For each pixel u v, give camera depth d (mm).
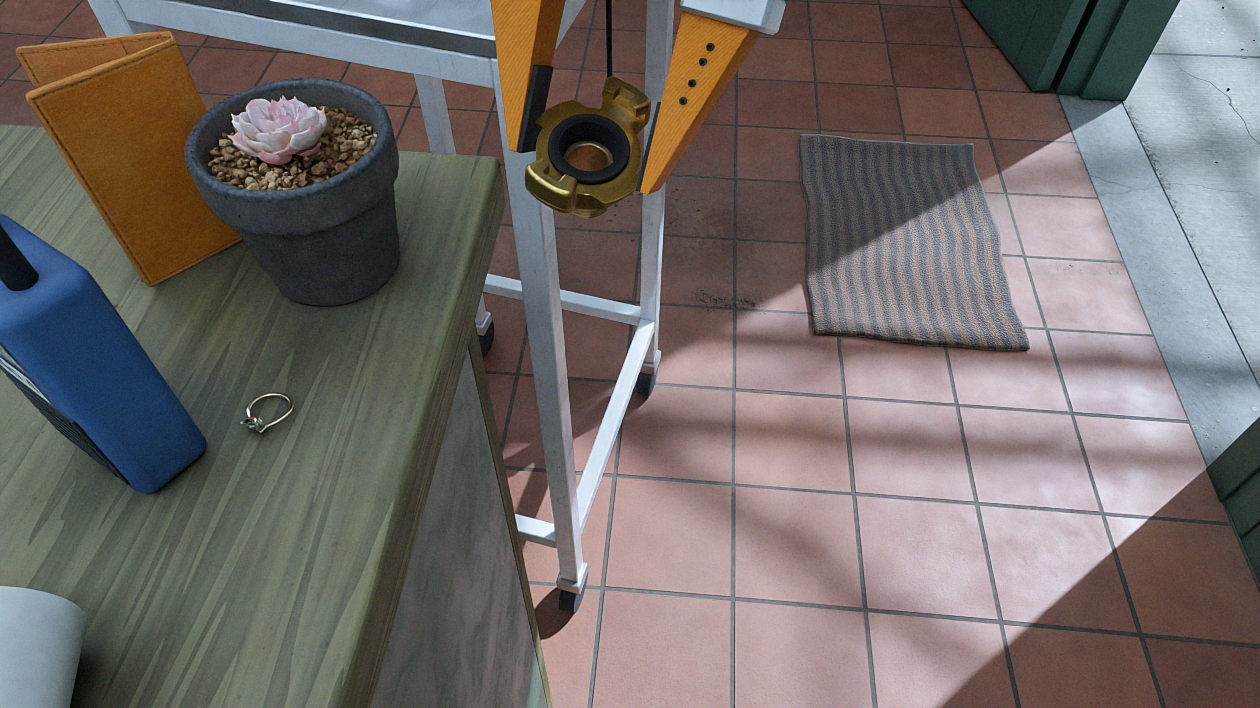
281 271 411
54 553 348
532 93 310
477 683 655
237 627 329
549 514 1387
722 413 1517
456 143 2002
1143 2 1939
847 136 2033
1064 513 1398
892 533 1371
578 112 322
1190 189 1917
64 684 288
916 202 1875
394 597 365
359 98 412
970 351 1614
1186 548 1362
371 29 589
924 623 1278
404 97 2116
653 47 1012
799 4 2416
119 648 324
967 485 1429
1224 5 2416
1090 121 2078
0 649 273
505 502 718
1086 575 1331
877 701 1206
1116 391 1558
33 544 350
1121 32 1995
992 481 1435
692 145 2007
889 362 1595
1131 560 1348
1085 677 1232
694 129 304
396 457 378
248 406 389
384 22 582
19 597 285
